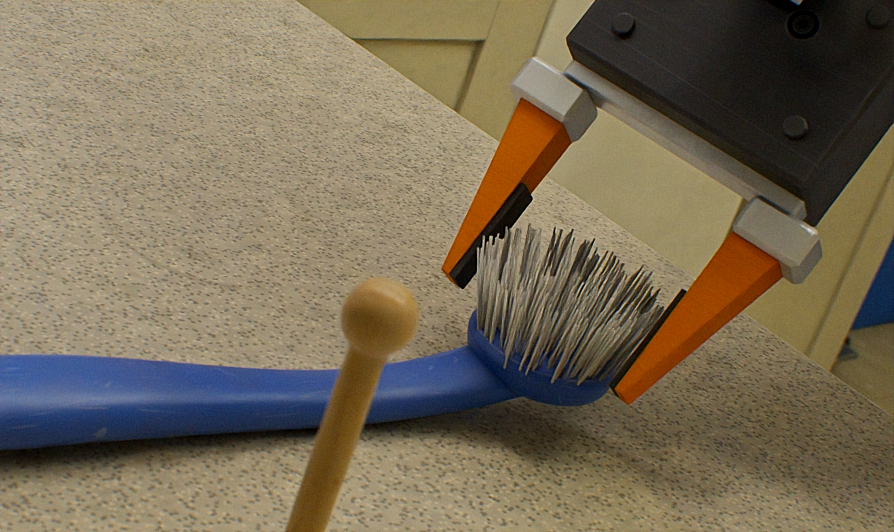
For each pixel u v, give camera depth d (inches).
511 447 19.40
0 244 19.79
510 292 19.83
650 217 79.60
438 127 27.17
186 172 22.94
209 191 22.66
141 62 25.72
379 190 24.38
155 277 20.24
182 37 27.11
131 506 16.31
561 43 69.38
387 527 17.31
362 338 11.47
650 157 77.22
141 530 16.04
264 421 17.75
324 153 24.90
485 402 19.32
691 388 22.05
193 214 21.95
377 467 18.20
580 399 19.43
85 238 20.53
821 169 18.84
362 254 22.45
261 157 24.10
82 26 26.22
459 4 64.22
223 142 24.14
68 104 23.64
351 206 23.62
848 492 20.95
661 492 19.57
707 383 22.32
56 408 16.15
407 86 28.32
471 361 19.45
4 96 23.23
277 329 20.07
